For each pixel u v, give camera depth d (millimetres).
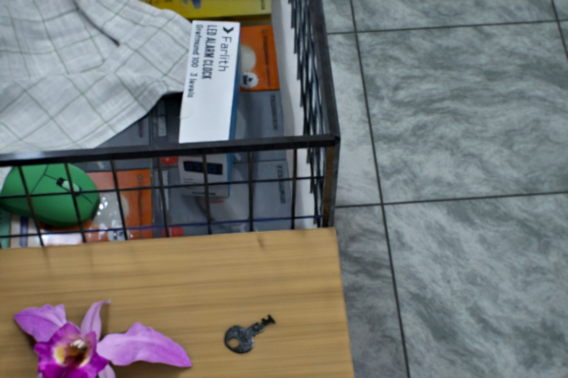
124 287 1004
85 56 1215
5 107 1170
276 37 1312
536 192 1806
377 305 1699
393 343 1667
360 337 1671
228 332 981
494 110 1890
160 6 1256
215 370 964
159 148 936
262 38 1233
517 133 1866
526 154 1844
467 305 1701
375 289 1713
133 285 1005
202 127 1077
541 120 1880
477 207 1791
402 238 1760
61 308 968
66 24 1236
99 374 948
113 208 1119
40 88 1176
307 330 984
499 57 1949
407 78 1923
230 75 1109
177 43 1223
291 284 1007
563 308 1700
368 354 1657
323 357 971
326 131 951
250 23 1263
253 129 1171
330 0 2012
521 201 1797
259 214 1117
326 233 1035
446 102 1897
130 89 1174
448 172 1824
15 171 1096
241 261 1019
